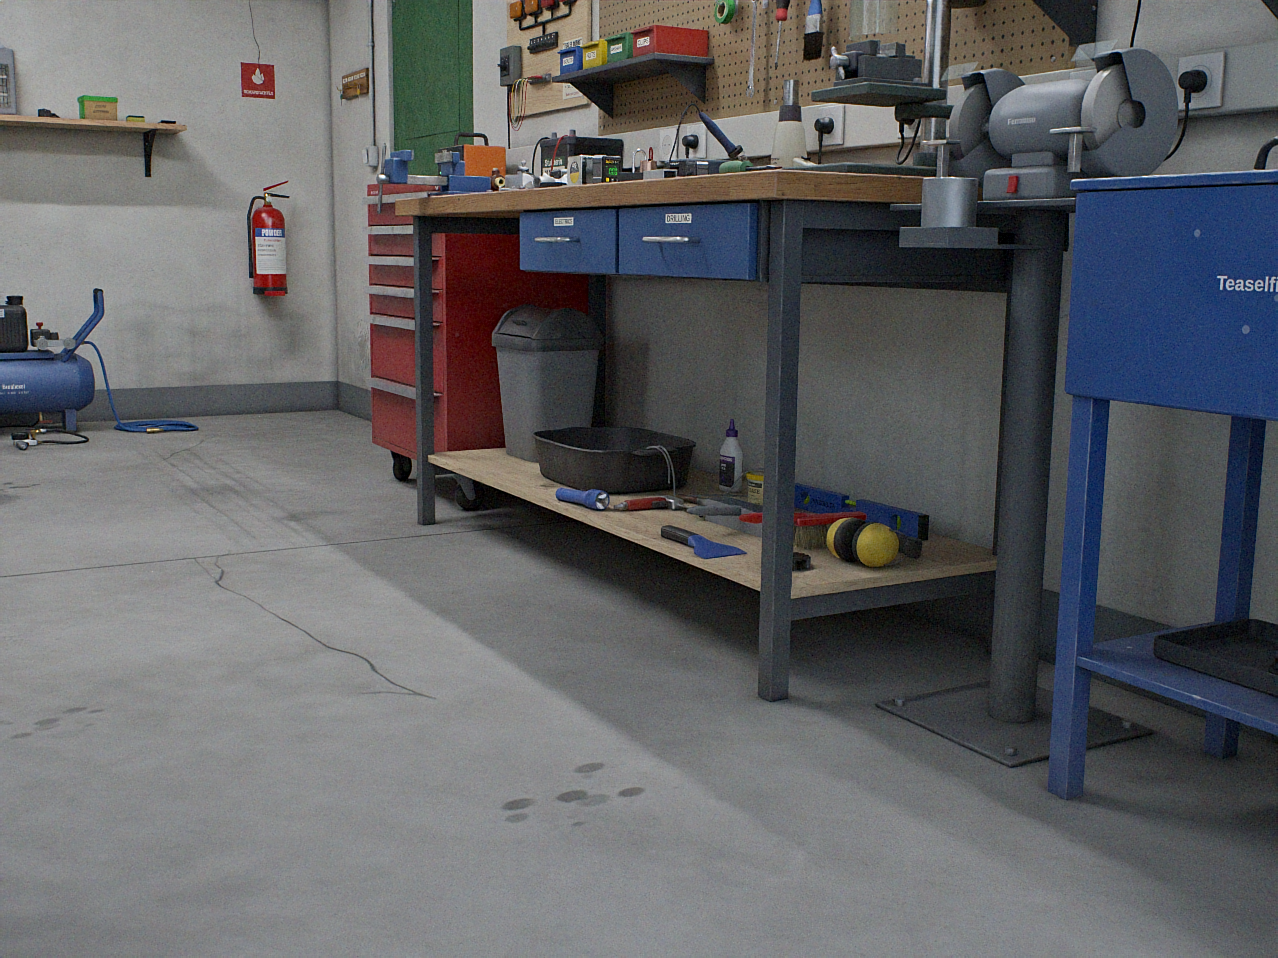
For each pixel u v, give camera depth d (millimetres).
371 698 2340
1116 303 1784
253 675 2458
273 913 1582
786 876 1692
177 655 2572
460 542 3590
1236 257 1623
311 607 2926
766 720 2255
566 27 4109
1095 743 2148
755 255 2268
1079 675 1915
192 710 2269
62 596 2991
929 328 2822
